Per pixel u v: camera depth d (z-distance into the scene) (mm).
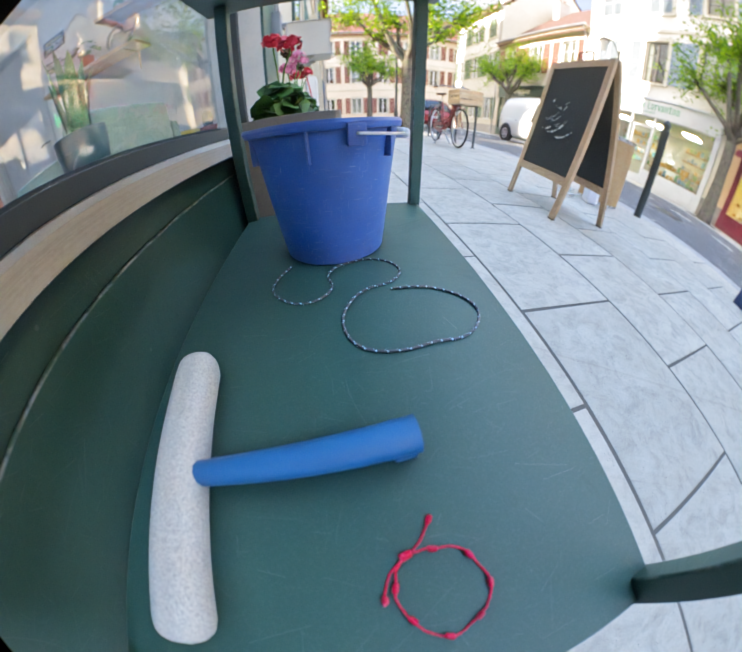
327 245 386
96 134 286
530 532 153
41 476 92
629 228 1408
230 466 158
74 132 233
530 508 167
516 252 922
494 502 174
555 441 207
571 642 82
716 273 1109
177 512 124
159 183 286
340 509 173
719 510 218
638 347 570
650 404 439
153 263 326
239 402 236
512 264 853
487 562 141
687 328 632
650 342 584
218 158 486
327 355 283
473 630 105
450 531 160
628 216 1689
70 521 104
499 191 1602
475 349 290
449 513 170
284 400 241
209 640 84
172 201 380
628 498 307
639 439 384
